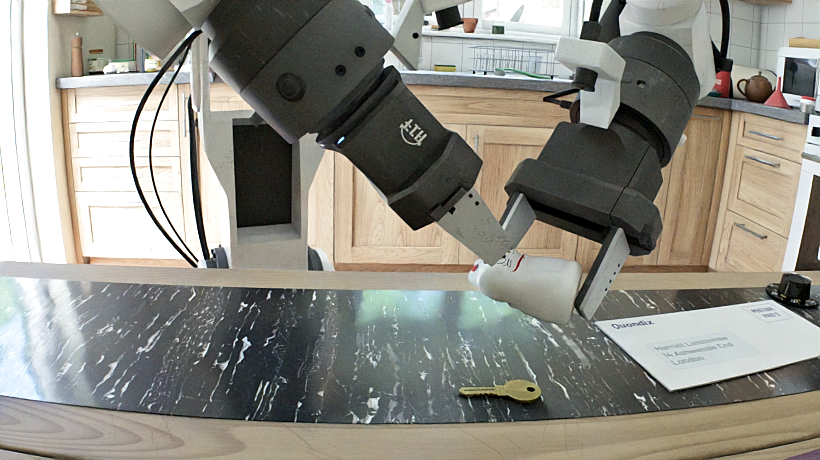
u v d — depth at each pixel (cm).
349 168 218.2
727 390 34.9
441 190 29.4
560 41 34.9
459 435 31.2
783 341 41.0
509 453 29.6
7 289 46.1
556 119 216.5
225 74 29.4
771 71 253.8
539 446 30.2
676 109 37.9
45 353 36.3
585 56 33.6
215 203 220.1
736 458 27.9
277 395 34.2
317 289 50.7
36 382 32.6
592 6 34.8
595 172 37.9
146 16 26.4
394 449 29.8
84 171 213.0
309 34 27.5
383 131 29.7
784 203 186.0
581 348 41.3
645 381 36.5
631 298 50.6
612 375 37.4
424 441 30.6
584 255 233.8
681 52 39.6
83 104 205.1
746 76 246.3
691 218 232.5
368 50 28.9
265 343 40.6
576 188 37.8
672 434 30.7
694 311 47.2
